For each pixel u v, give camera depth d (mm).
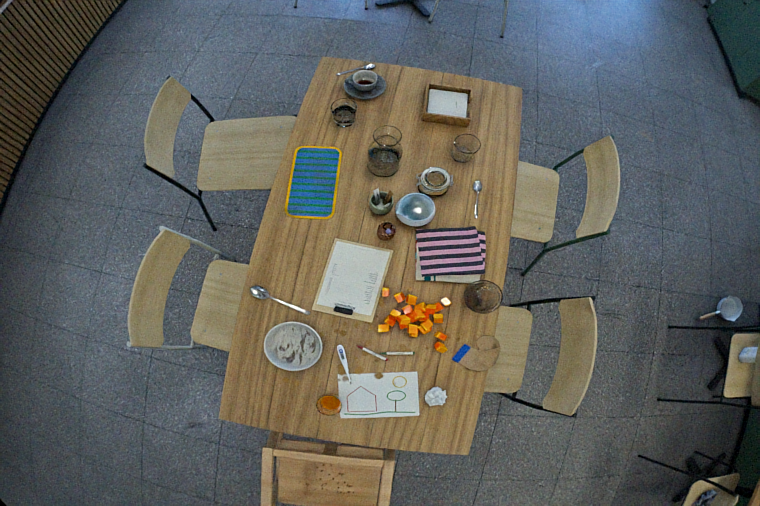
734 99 2522
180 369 1765
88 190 1940
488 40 2378
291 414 1092
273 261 1199
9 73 1512
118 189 1957
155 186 1978
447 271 1210
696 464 1767
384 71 1393
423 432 1107
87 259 1848
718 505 1083
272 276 1188
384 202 1247
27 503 1373
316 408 1103
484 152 1338
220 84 2157
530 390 1870
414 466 1738
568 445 1806
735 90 2558
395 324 1181
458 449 1099
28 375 1638
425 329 1129
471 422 1123
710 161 2312
